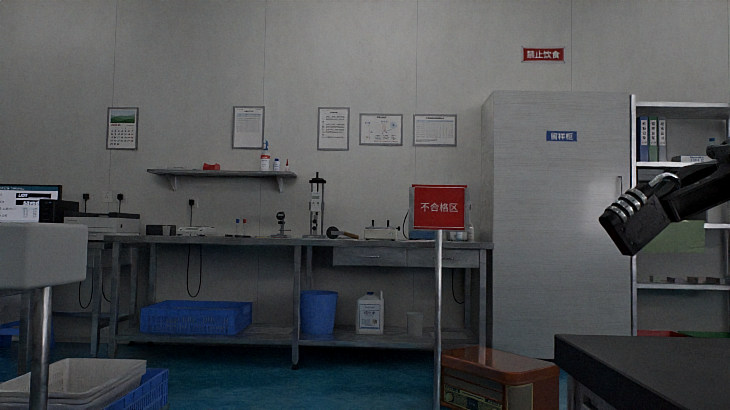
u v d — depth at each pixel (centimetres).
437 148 396.6
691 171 55.3
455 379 257.0
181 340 329.0
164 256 398.2
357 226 395.4
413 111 398.5
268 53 403.8
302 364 339.9
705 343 52.1
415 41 401.2
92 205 401.6
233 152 400.7
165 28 407.0
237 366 331.7
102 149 403.6
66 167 403.7
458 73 399.0
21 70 408.4
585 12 398.7
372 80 400.6
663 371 40.7
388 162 397.1
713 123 392.0
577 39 397.9
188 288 396.5
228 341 328.2
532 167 347.1
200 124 402.5
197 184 400.2
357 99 400.1
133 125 403.2
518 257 344.5
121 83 405.8
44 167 404.1
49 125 405.7
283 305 393.9
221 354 363.1
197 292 396.2
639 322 386.3
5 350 362.7
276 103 401.7
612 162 345.9
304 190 397.8
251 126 400.7
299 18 404.5
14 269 116.9
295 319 327.5
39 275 120.6
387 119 398.1
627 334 340.2
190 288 396.5
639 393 37.4
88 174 402.9
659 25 396.7
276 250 396.1
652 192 51.4
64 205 367.6
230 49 404.8
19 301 217.3
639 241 51.1
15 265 116.9
